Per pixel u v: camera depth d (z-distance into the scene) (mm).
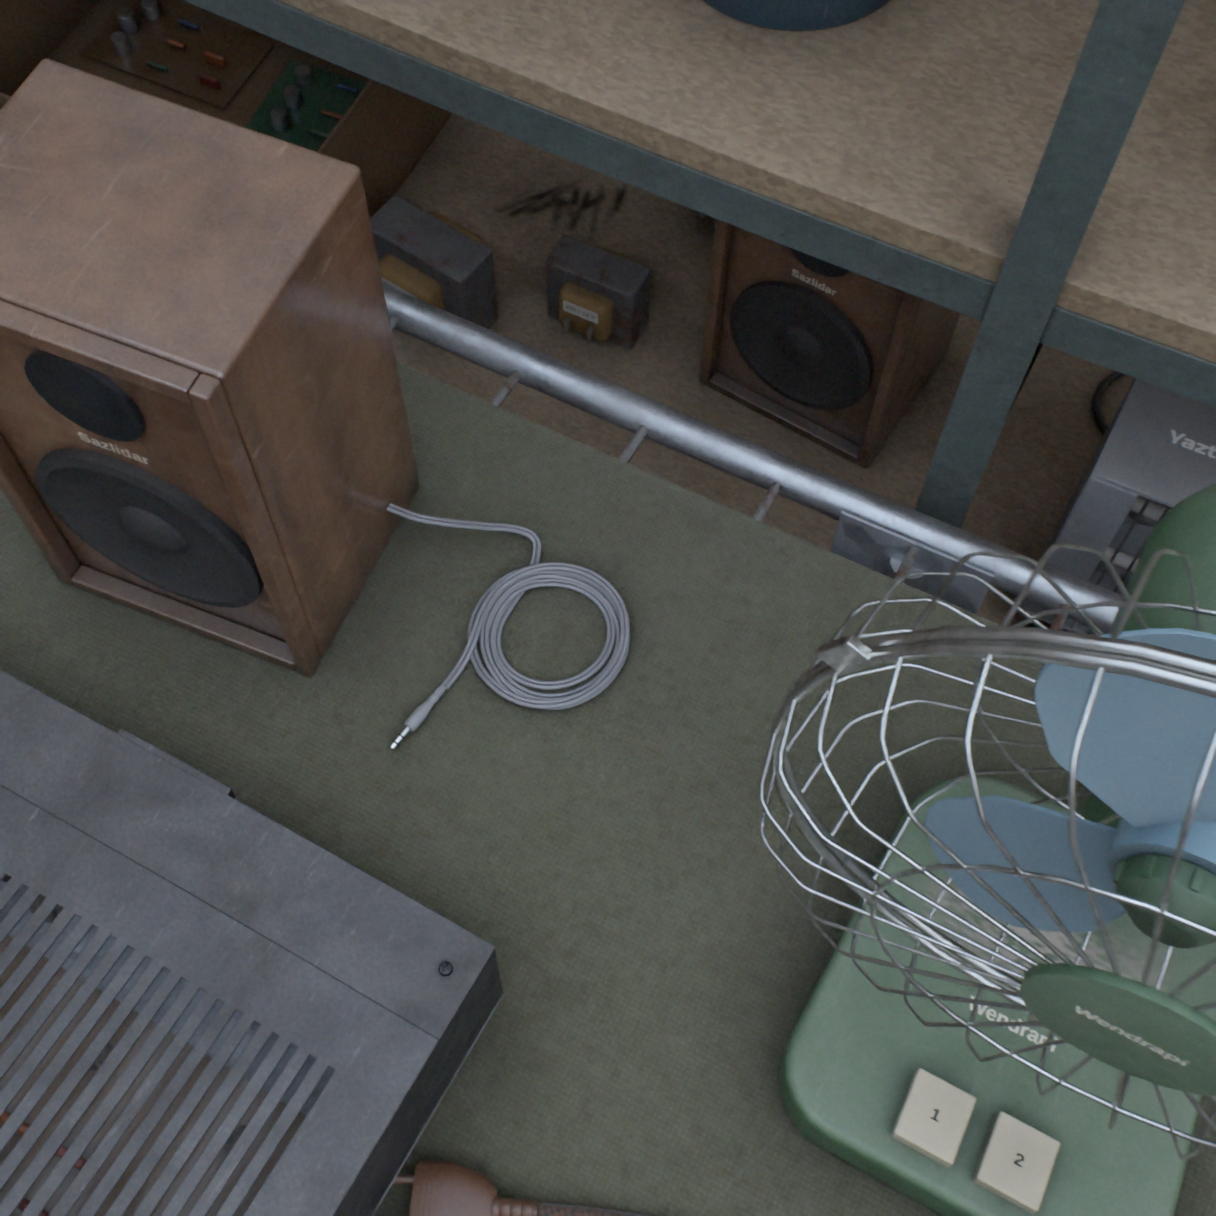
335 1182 587
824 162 771
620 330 1176
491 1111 682
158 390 583
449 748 766
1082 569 976
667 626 801
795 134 780
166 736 768
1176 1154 643
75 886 642
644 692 782
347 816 748
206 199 621
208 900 639
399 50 830
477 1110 682
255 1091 602
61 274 602
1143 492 892
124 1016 616
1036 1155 633
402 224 1146
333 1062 608
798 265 1026
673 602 808
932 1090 644
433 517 800
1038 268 730
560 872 735
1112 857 467
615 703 779
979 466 869
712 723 774
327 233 622
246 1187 586
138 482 676
